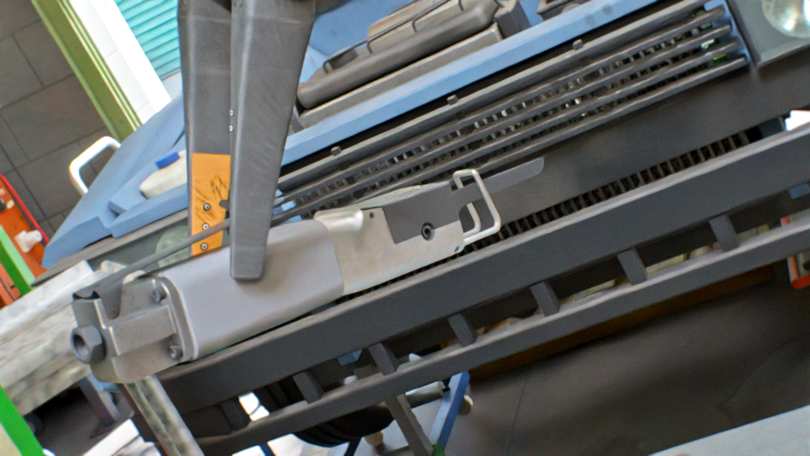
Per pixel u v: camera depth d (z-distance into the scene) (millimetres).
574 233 2017
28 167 4819
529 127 2014
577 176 2046
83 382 4433
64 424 4747
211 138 644
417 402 3166
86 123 4706
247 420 2282
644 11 1992
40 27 4602
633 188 2109
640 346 3135
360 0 3184
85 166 4772
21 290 4344
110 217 2341
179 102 2704
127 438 4290
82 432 4567
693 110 1971
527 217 2173
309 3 585
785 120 2414
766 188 1932
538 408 3097
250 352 2211
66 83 4663
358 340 2162
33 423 4744
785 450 776
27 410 1750
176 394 2281
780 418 808
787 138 1900
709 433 2653
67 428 4688
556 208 2152
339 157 2085
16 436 916
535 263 2048
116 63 4654
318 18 3222
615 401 2952
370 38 2498
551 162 2045
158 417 1826
